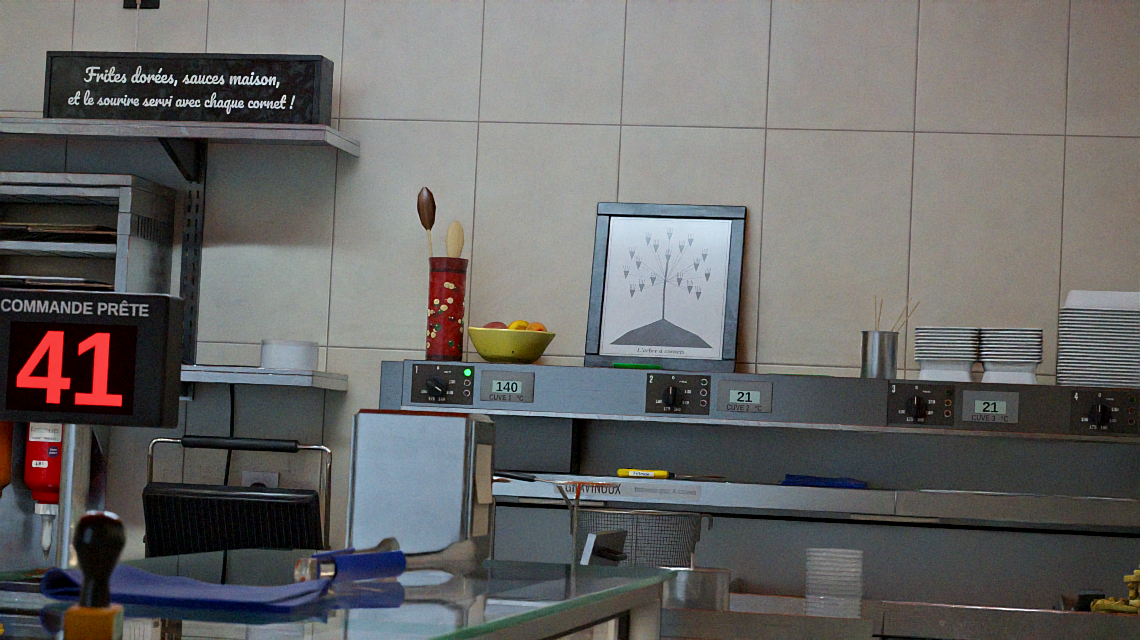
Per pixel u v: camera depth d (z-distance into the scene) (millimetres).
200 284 5643
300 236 5609
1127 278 5292
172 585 1837
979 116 5366
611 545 4708
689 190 5464
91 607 1369
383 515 2499
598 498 5196
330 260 5594
